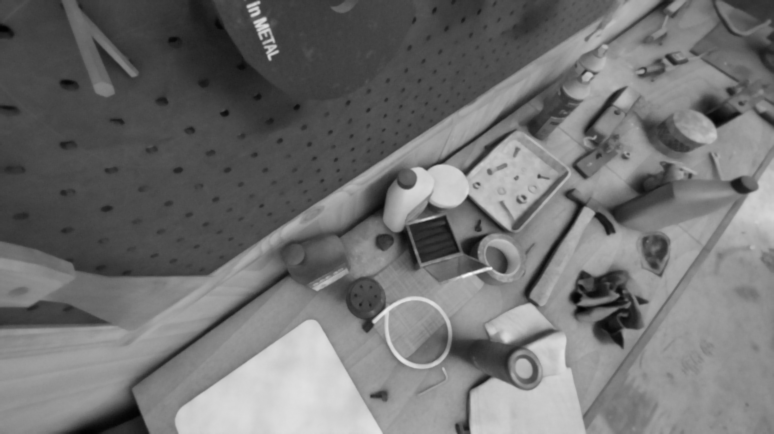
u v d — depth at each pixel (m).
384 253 0.602
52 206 0.153
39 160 0.132
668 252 0.638
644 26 0.985
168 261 0.259
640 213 0.598
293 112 0.219
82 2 0.103
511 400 0.497
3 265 0.109
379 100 0.284
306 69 0.138
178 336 0.473
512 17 0.332
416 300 0.564
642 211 0.593
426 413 0.490
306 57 0.134
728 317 1.475
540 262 0.612
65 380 0.343
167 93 0.148
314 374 0.502
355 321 0.544
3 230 0.145
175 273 0.281
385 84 0.270
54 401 0.365
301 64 0.135
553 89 0.770
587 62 0.650
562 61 0.753
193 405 0.473
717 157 0.751
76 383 0.367
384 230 0.622
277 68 0.128
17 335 0.198
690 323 1.452
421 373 0.515
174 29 0.129
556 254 0.598
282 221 0.348
